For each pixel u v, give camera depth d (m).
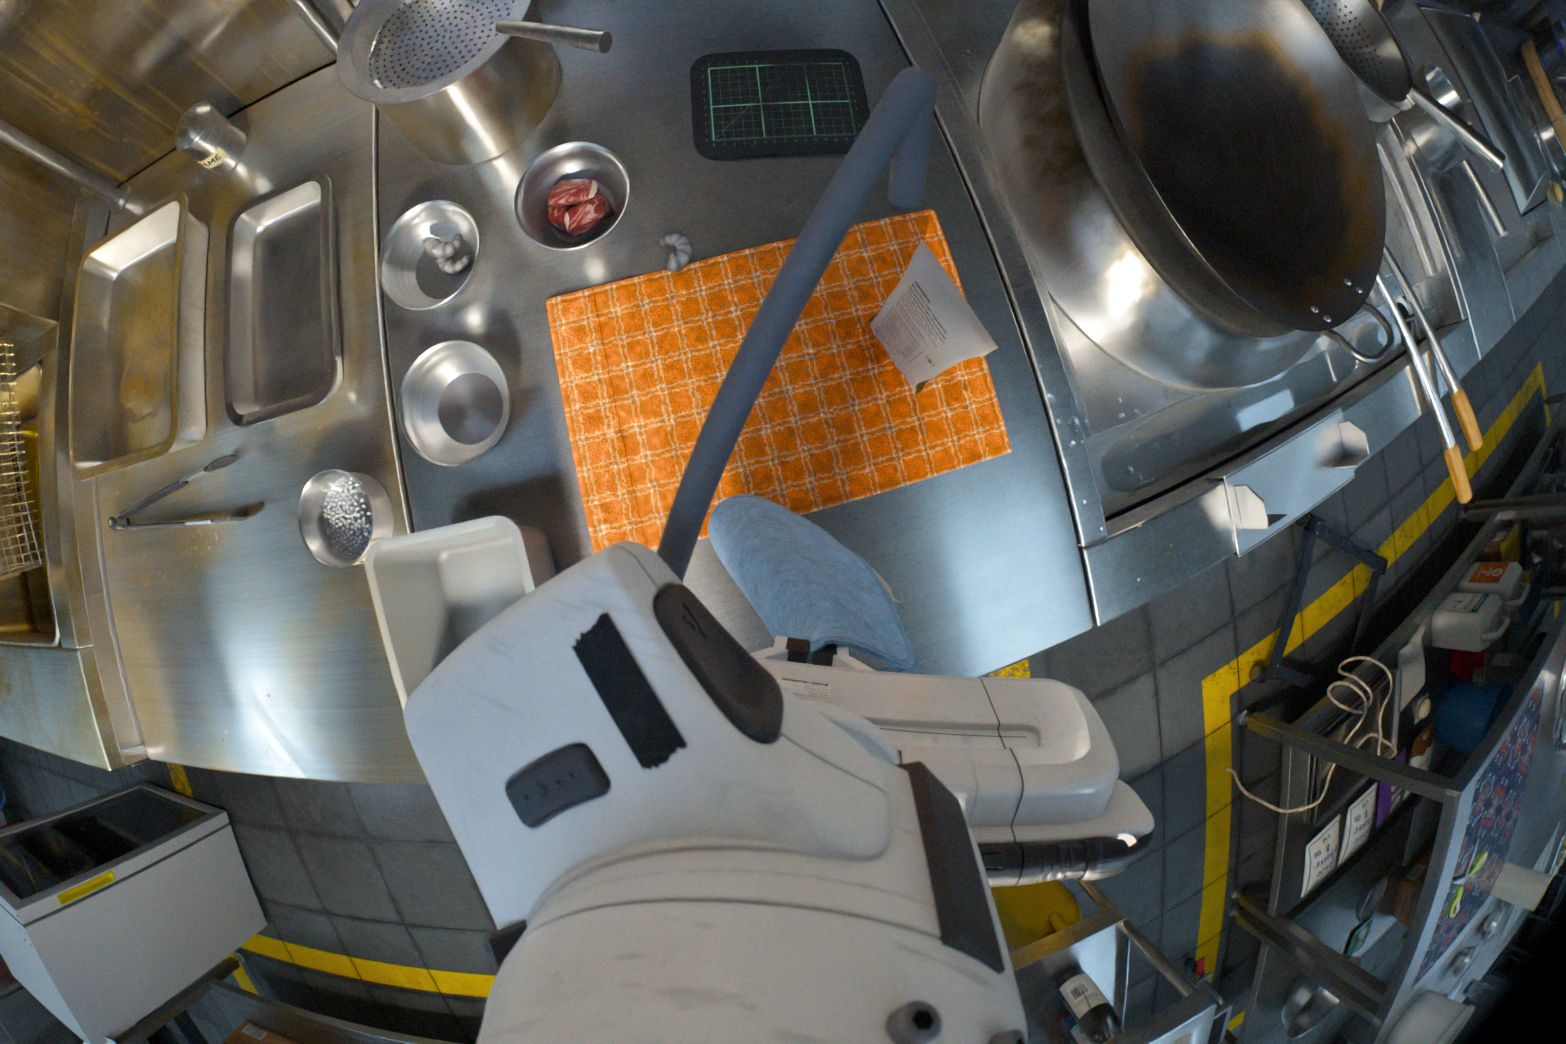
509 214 0.573
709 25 0.609
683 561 0.113
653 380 0.525
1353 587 1.085
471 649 0.097
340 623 0.496
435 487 0.520
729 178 0.567
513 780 0.084
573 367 0.532
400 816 1.145
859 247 0.541
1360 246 0.413
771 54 0.591
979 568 0.480
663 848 0.072
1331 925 0.620
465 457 0.507
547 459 0.521
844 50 0.593
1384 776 0.513
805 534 0.369
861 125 0.568
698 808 0.074
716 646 0.099
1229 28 0.492
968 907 0.059
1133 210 0.460
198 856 0.935
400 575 0.440
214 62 0.545
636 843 0.075
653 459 0.511
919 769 0.094
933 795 0.086
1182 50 0.521
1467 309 0.478
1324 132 0.455
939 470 0.496
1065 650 1.159
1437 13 0.533
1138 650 1.140
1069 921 0.676
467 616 0.491
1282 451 0.471
